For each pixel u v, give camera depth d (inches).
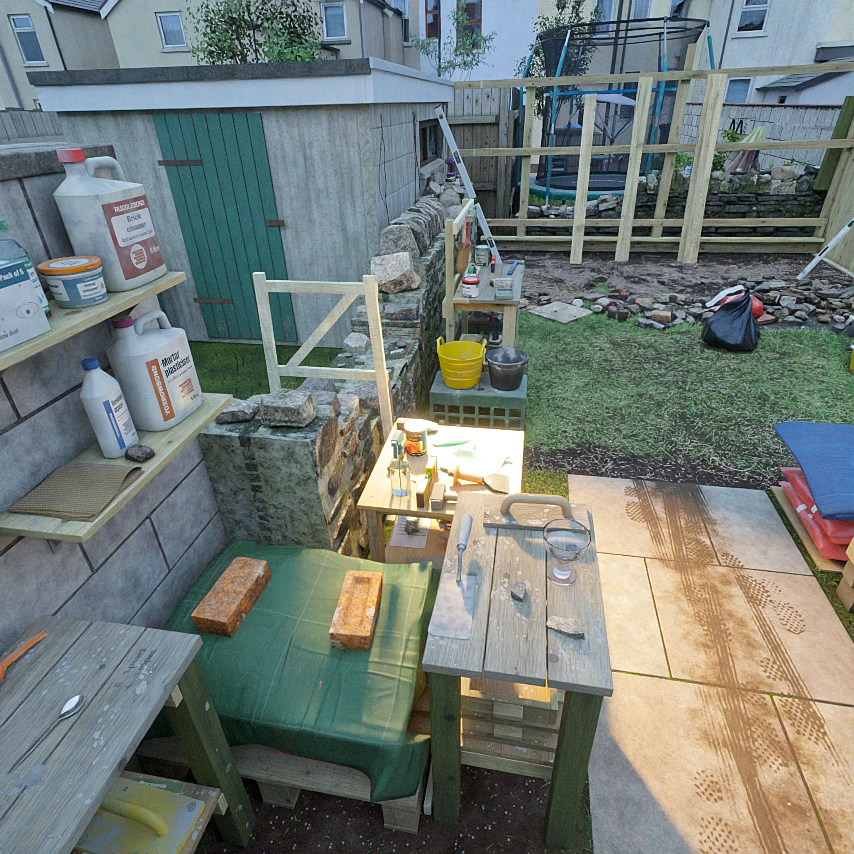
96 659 42.88
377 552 77.11
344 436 80.71
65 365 49.24
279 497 73.18
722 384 143.72
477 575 51.31
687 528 96.08
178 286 172.40
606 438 122.21
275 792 58.33
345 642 56.09
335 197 149.36
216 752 49.25
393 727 51.08
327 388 102.77
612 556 90.77
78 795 34.45
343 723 51.75
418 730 60.81
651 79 230.33
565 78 236.41
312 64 131.44
